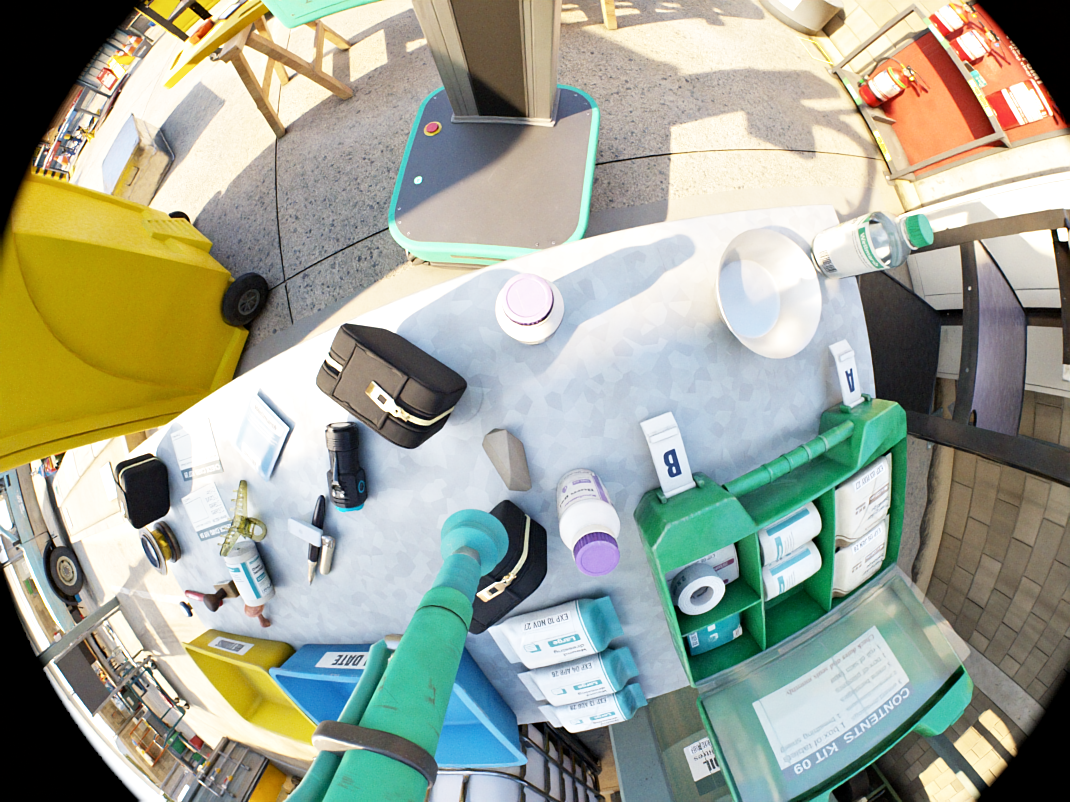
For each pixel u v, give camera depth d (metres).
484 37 0.405
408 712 0.050
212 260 0.729
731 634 0.345
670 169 0.983
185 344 0.698
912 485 1.200
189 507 0.325
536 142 0.720
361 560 0.342
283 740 1.377
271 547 0.337
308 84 0.846
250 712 0.328
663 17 0.864
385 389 0.219
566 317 0.316
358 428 0.322
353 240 0.976
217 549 0.337
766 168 0.985
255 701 0.360
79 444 0.299
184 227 0.683
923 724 0.110
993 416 0.446
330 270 0.986
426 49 0.865
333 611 0.352
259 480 0.325
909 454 1.173
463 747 0.334
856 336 0.328
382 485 0.330
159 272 0.478
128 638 1.287
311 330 1.009
